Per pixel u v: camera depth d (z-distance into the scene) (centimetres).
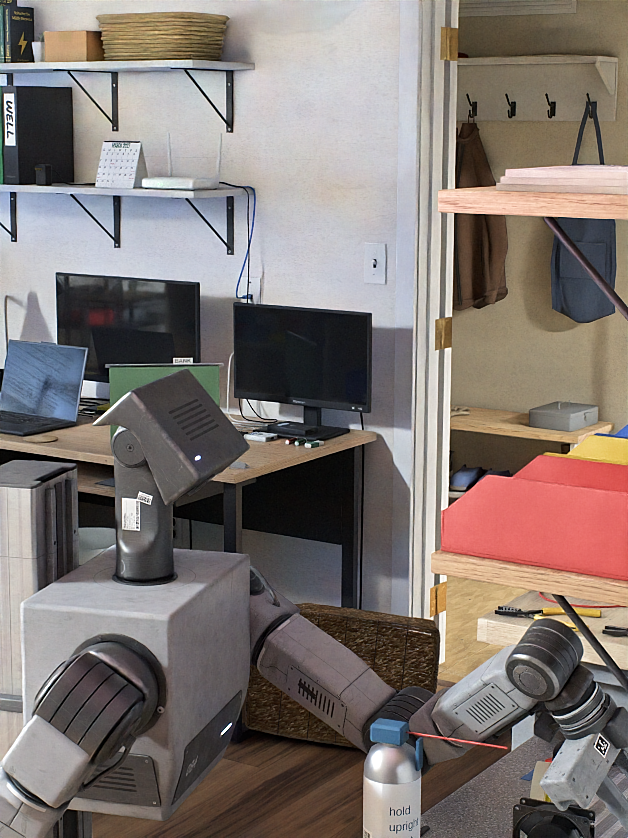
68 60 481.7
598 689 186.2
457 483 658.4
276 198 481.6
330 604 492.7
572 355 658.0
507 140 659.4
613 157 636.3
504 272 663.0
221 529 510.8
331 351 457.9
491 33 656.3
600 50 632.8
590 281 642.2
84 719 177.8
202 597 196.9
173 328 486.8
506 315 671.2
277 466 431.1
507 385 675.6
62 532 205.9
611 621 254.3
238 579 210.0
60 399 482.9
